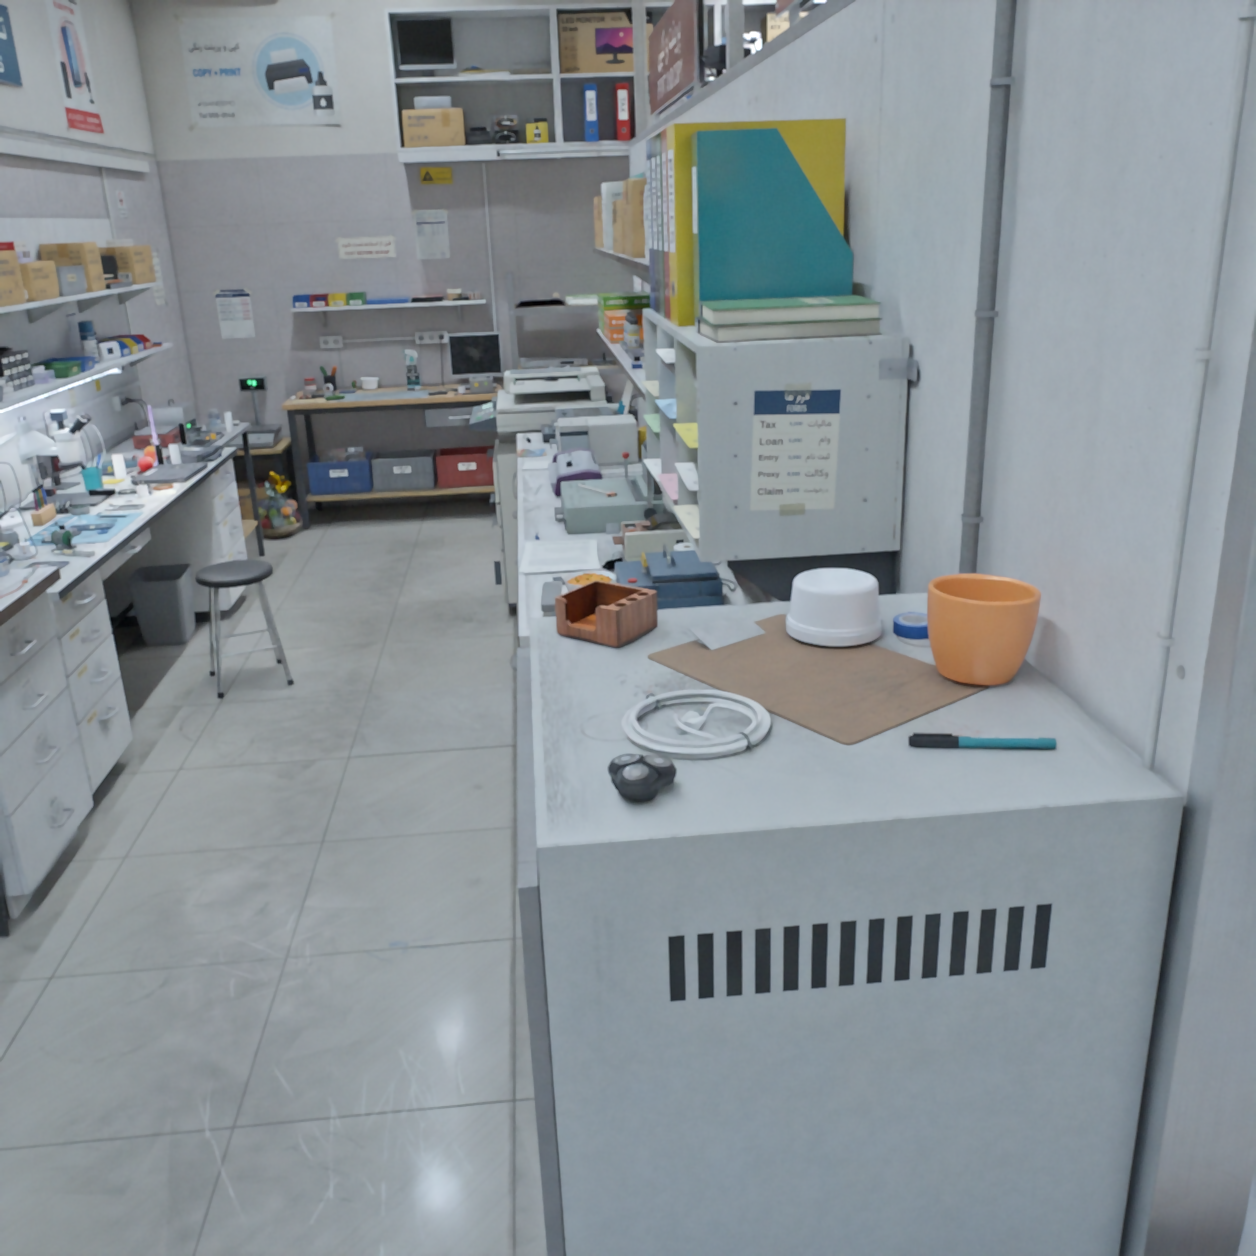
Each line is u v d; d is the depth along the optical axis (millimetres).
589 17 6795
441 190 7248
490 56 7012
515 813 3701
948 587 1307
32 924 3195
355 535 7119
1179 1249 1159
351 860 3459
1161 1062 1099
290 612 5727
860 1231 1151
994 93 1271
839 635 1369
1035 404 1284
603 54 6866
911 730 1162
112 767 4109
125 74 6578
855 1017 1062
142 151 6794
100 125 6104
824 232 1823
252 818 3728
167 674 4981
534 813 1108
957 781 1056
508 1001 2805
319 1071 2595
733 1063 1066
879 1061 1082
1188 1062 1079
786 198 1802
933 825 1001
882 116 1746
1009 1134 1127
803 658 1352
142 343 5976
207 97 6953
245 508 7429
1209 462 961
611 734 1179
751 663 1343
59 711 3460
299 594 6006
